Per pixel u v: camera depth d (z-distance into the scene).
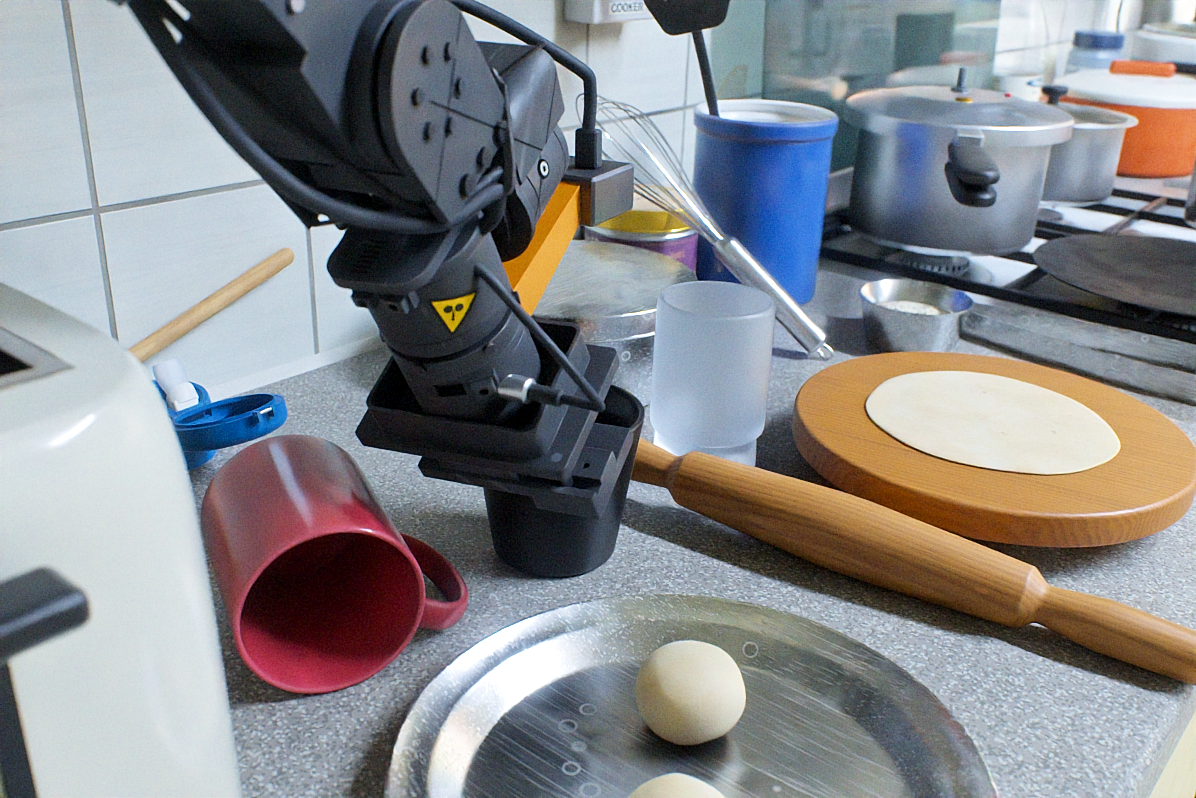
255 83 0.342
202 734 0.348
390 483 0.667
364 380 0.808
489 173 0.415
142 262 0.704
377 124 0.356
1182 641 0.508
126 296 0.702
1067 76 1.630
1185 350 0.880
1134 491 0.605
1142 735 0.483
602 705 0.486
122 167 0.677
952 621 0.556
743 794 0.440
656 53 1.043
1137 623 0.517
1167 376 0.828
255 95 0.339
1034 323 0.938
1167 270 1.074
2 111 0.615
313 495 0.483
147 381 0.326
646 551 0.607
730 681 0.455
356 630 0.520
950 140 1.039
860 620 0.554
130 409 0.311
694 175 0.982
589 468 0.488
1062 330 0.929
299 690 0.481
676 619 0.525
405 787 0.416
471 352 0.451
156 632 0.322
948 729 0.456
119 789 0.323
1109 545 0.630
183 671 0.334
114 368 0.324
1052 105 1.335
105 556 0.303
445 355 0.453
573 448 0.475
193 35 0.324
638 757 0.457
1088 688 0.511
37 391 0.307
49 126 0.637
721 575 0.587
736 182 0.941
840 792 0.443
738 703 0.456
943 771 0.439
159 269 0.714
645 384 0.773
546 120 0.462
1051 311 1.002
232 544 0.478
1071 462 0.630
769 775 0.450
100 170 0.667
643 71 1.036
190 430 0.608
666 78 1.066
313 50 0.332
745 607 0.530
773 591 0.575
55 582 0.271
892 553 0.561
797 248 0.966
